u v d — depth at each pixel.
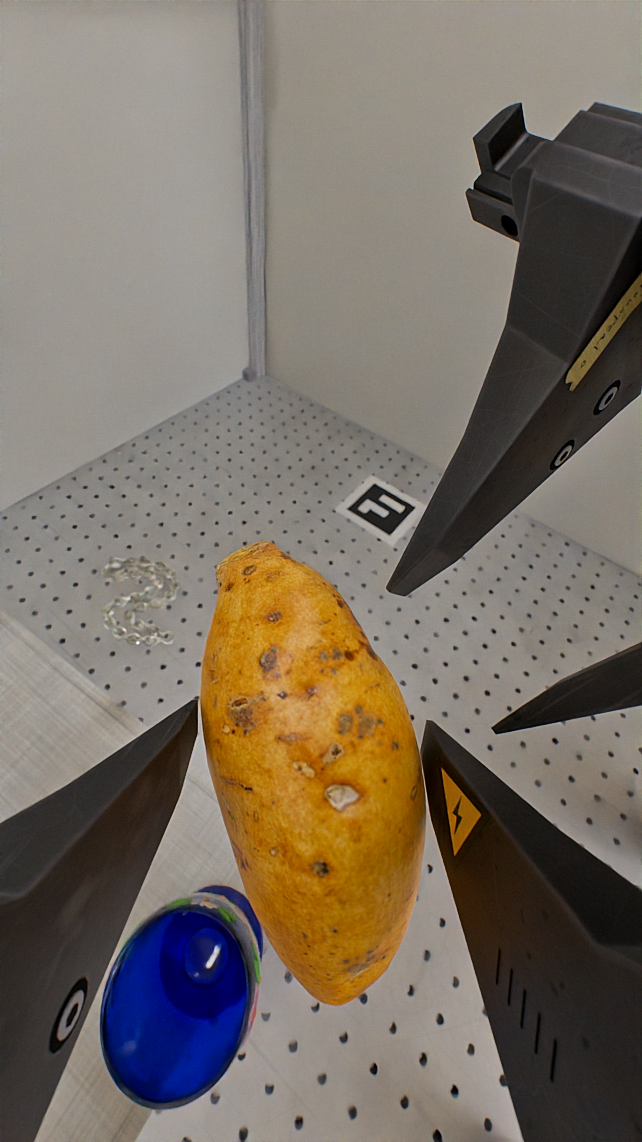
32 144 0.370
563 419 0.089
